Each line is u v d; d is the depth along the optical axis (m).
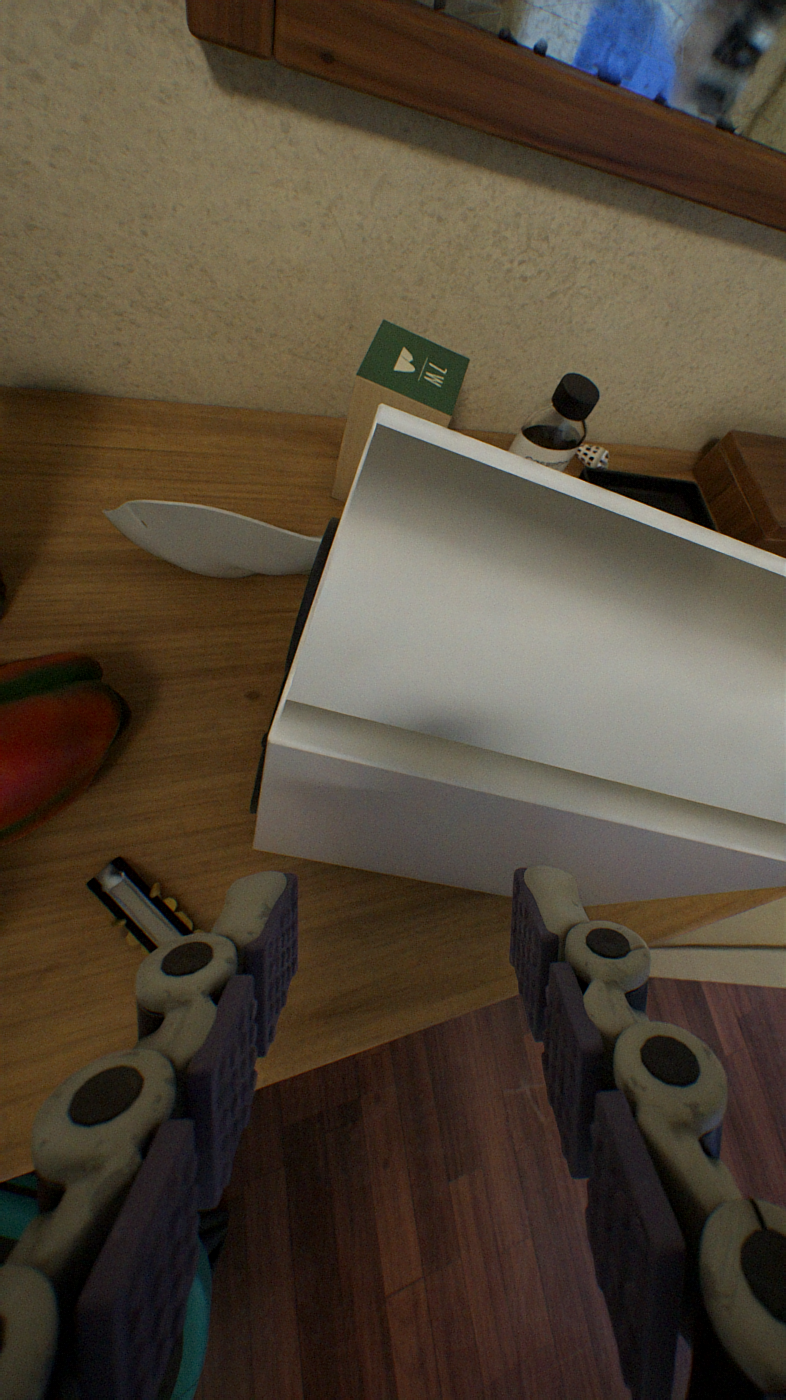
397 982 0.316
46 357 0.391
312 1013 0.297
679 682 0.205
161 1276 0.060
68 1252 0.057
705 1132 0.072
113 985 0.275
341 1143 0.963
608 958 0.099
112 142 0.298
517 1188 1.018
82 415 0.408
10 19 0.252
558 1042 0.092
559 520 0.221
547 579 0.205
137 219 0.331
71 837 0.296
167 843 0.309
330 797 0.191
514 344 0.472
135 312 0.378
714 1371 0.054
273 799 0.205
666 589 0.224
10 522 0.357
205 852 0.313
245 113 0.300
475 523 0.205
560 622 0.198
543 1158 1.051
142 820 0.310
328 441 0.476
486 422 0.545
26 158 0.296
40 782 0.254
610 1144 0.069
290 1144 0.941
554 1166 1.052
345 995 0.305
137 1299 0.055
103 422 0.411
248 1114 0.090
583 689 0.189
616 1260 0.067
